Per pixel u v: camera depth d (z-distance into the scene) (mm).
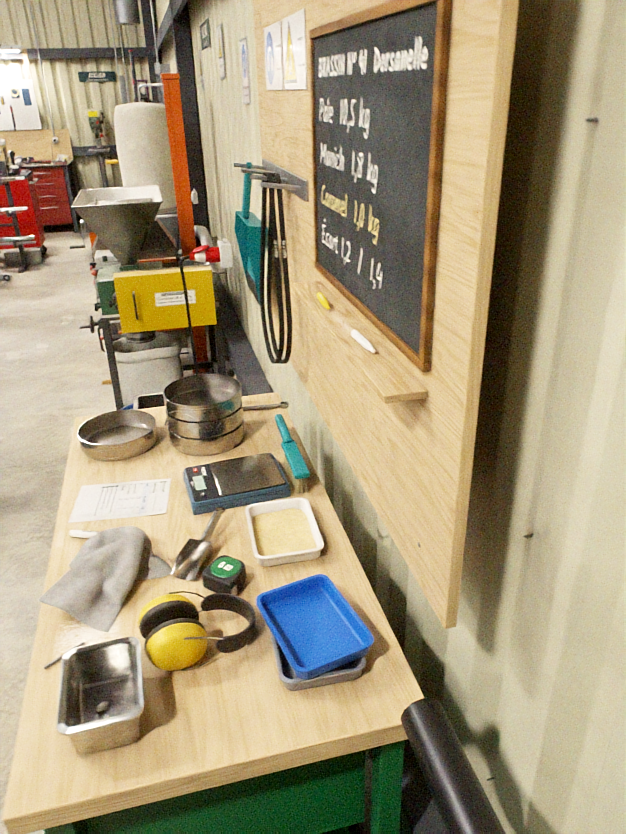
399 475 989
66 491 1528
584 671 818
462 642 1132
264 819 1090
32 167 8642
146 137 4396
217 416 1619
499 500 946
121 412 1801
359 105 931
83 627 1136
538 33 701
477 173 637
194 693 1007
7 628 2365
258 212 2673
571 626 799
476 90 619
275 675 1035
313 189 1231
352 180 1007
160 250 3952
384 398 822
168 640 1007
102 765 903
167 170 4559
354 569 1258
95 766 902
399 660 1056
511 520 951
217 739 935
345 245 1090
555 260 776
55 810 854
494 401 905
